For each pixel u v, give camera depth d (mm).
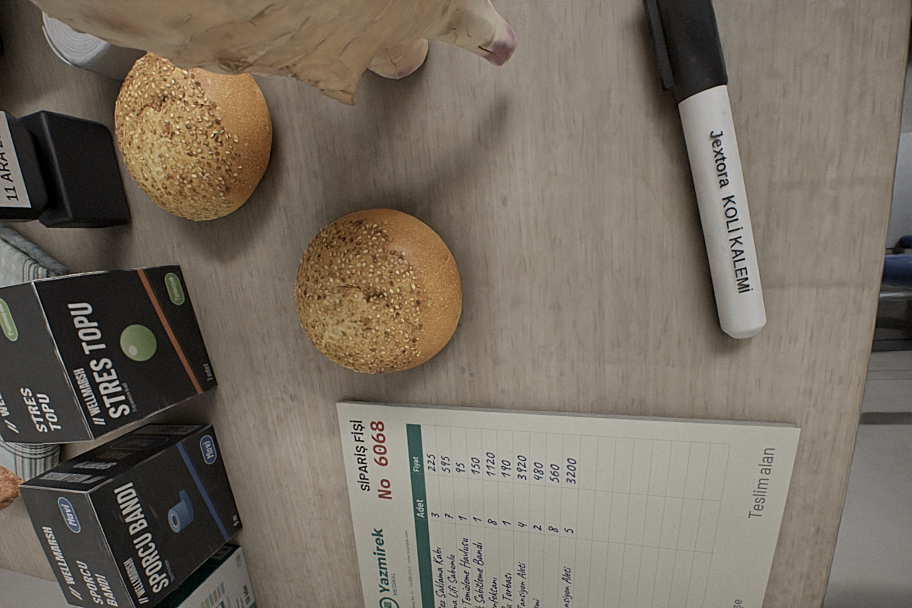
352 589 258
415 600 240
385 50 137
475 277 185
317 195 193
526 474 199
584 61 153
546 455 194
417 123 173
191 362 224
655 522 190
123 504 195
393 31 92
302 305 173
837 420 164
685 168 154
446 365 200
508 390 196
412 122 174
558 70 155
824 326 156
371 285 159
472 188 175
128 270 196
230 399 240
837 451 167
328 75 91
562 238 172
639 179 159
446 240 184
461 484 210
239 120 168
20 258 231
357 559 250
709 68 131
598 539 199
